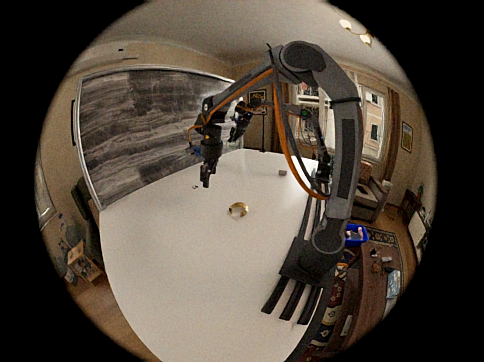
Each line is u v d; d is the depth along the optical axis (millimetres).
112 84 281
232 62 2031
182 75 622
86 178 310
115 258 217
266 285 214
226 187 633
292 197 530
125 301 112
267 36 961
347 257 836
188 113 794
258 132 2663
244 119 639
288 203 493
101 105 286
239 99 1200
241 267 264
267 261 274
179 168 870
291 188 602
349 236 1013
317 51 70
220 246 325
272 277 231
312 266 196
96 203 374
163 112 636
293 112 564
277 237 344
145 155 627
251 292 202
